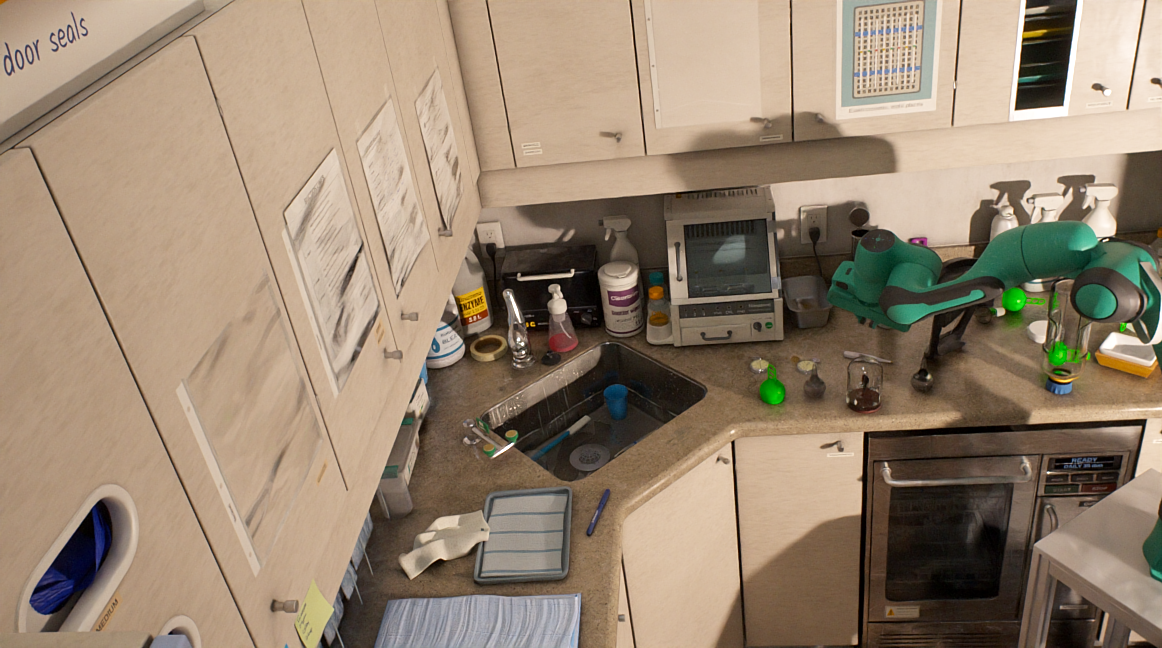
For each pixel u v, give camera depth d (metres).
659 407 2.635
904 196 2.616
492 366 2.644
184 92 1.007
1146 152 2.486
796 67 2.125
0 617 0.704
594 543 2.018
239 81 1.130
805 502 2.407
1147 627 1.841
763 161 2.269
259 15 1.195
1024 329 2.444
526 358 2.604
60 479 0.777
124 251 0.884
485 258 2.851
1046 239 1.815
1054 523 2.295
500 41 2.161
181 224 0.984
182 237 0.984
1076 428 2.200
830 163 2.255
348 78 1.486
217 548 1.009
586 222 2.755
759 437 2.314
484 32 2.153
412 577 2.007
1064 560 1.979
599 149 2.273
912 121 2.162
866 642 2.642
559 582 1.940
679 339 2.573
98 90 0.895
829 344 2.508
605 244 2.786
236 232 1.098
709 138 2.231
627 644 2.203
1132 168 2.512
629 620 2.281
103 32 0.937
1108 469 2.255
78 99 0.873
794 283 2.696
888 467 2.313
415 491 2.242
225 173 1.082
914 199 2.618
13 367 0.734
